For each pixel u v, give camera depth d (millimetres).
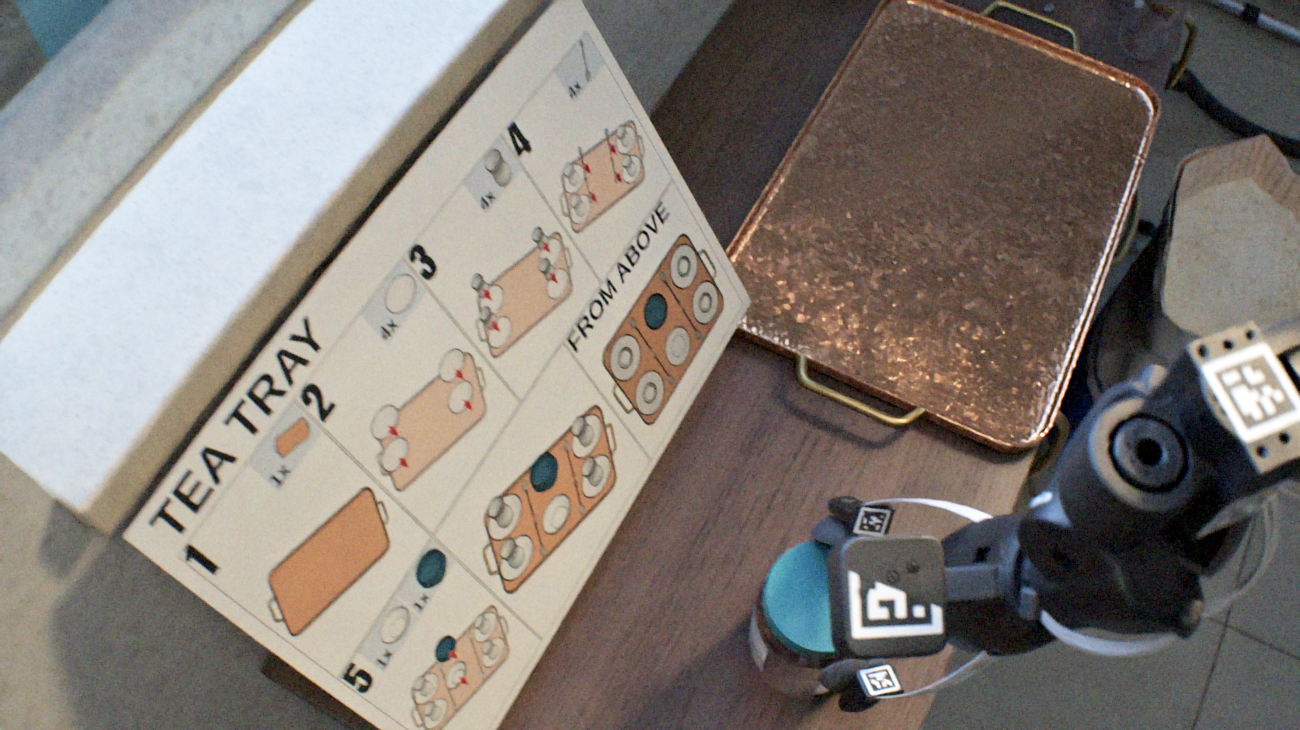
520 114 661
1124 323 1380
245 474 547
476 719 695
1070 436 1523
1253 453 335
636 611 768
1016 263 903
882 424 836
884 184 947
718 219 936
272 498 561
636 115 741
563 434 726
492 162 649
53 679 538
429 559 650
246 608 556
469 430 662
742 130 986
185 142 597
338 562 599
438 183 621
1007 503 801
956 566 507
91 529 526
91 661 566
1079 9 1067
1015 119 984
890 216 929
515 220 670
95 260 557
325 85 614
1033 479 1674
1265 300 1304
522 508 705
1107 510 363
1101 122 983
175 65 582
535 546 718
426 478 641
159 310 540
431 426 639
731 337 877
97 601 552
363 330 594
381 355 605
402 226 605
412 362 623
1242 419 341
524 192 672
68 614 532
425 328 627
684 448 830
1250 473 336
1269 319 1300
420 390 630
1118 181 947
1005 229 921
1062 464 429
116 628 577
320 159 586
